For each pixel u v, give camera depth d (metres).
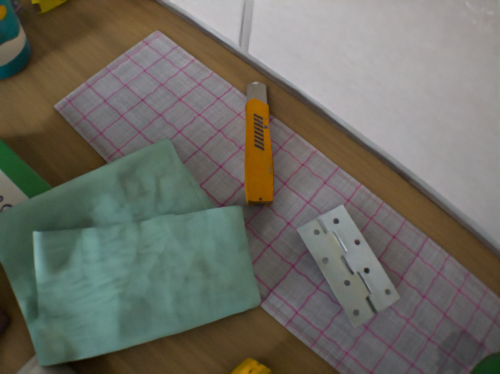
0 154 0.352
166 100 0.420
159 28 0.474
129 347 0.302
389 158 0.395
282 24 0.376
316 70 0.387
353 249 0.339
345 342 0.307
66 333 0.287
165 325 0.296
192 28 0.475
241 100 0.423
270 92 0.431
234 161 0.387
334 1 0.312
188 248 0.329
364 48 0.324
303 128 0.410
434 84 0.294
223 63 0.449
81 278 0.317
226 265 0.322
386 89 0.336
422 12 0.259
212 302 0.304
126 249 0.331
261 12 0.386
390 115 0.353
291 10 0.355
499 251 0.350
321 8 0.328
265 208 0.365
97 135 0.397
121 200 0.344
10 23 0.387
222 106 0.418
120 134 0.398
